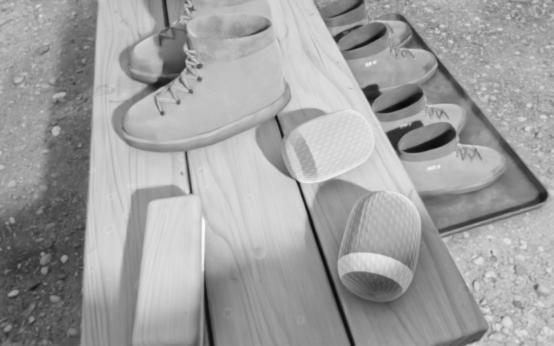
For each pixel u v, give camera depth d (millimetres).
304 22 698
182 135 529
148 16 755
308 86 603
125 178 532
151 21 744
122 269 456
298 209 481
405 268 374
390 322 396
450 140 913
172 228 426
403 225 390
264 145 544
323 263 479
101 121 600
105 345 408
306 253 447
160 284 390
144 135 527
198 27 499
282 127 561
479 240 928
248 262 447
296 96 593
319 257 443
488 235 932
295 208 482
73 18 1646
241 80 511
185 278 391
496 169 962
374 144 527
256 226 472
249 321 409
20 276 987
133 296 436
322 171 468
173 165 538
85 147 1216
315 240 498
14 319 923
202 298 420
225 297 426
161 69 607
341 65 624
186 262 401
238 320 411
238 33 526
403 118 983
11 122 1313
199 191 509
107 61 685
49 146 1232
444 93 1196
